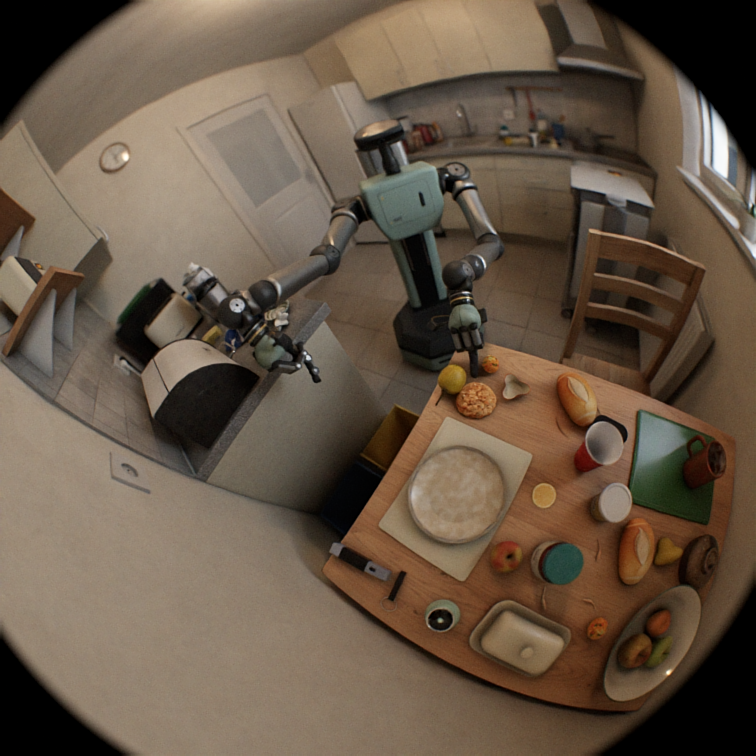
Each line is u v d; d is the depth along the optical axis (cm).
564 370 51.4
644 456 32.4
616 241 42.1
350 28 89.6
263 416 69.6
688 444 24.6
